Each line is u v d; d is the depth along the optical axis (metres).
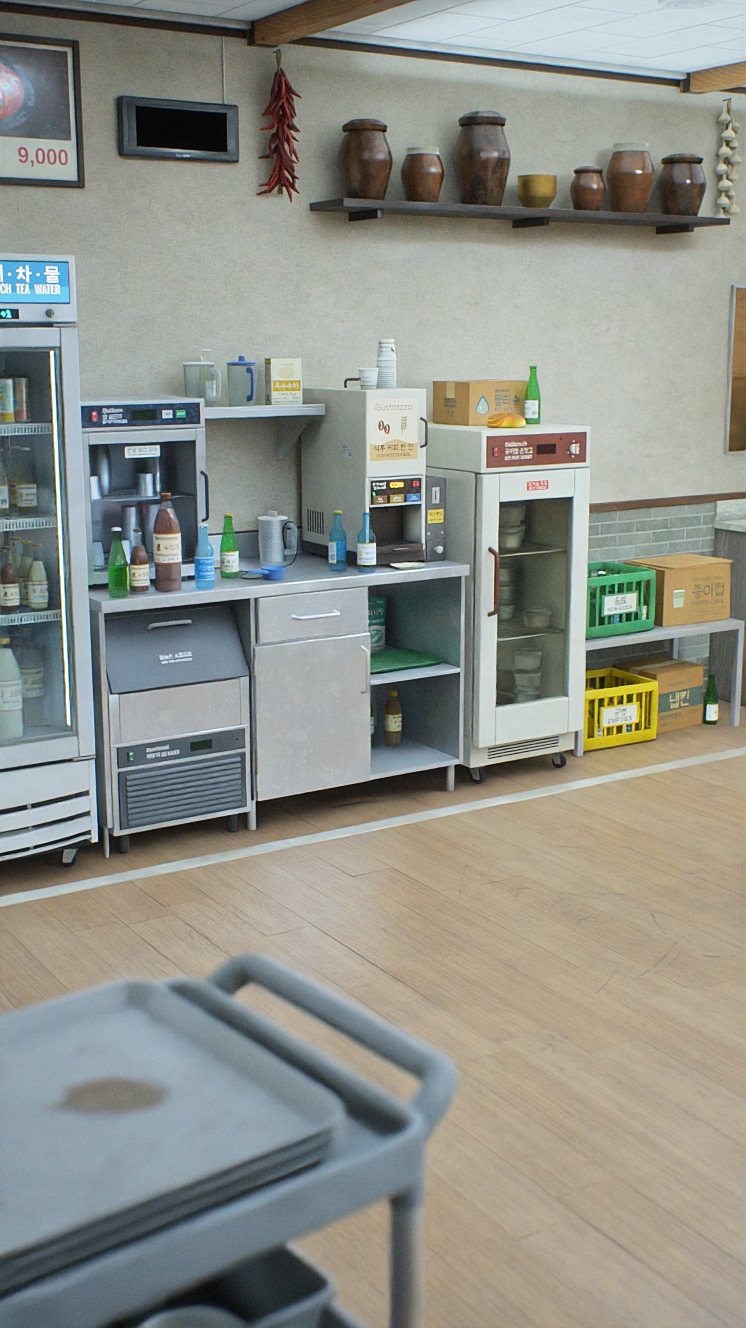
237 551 5.100
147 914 4.426
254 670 5.009
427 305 5.849
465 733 5.631
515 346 6.107
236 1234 1.430
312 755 5.193
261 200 5.398
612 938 4.245
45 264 4.329
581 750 6.062
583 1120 3.266
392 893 4.590
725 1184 3.021
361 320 5.705
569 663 5.736
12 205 4.932
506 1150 3.147
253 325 5.470
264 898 4.551
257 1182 1.476
